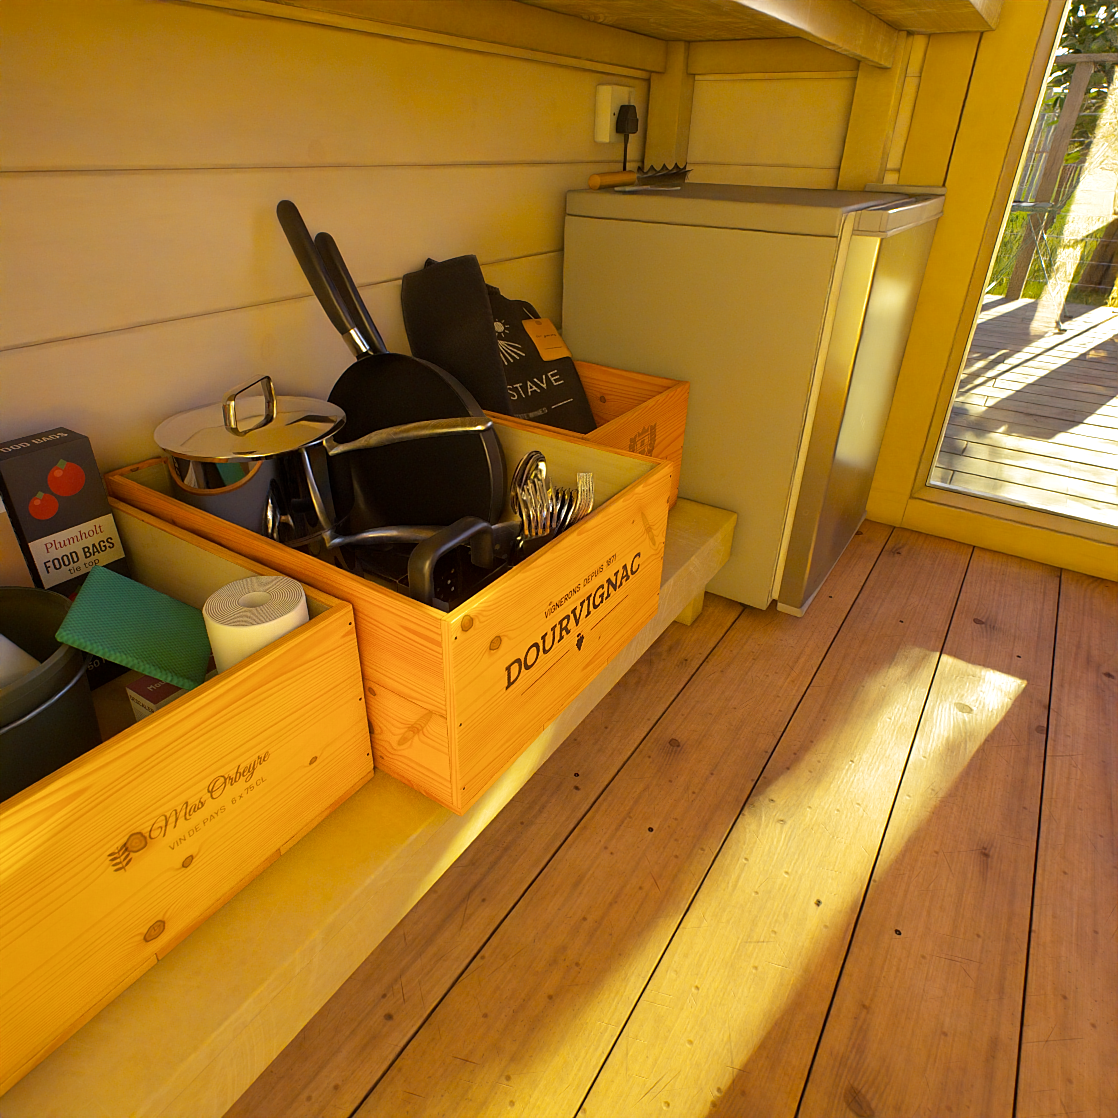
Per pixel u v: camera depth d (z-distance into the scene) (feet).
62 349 2.274
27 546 2.137
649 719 3.292
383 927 1.997
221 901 1.783
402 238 3.305
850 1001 2.226
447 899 2.491
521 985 2.247
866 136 4.081
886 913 2.485
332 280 2.770
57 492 2.161
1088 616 4.109
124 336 2.417
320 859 1.915
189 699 1.547
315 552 2.492
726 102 4.617
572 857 2.652
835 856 2.679
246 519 2.304
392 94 3.042
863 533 4.937
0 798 1.679
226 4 2.399
